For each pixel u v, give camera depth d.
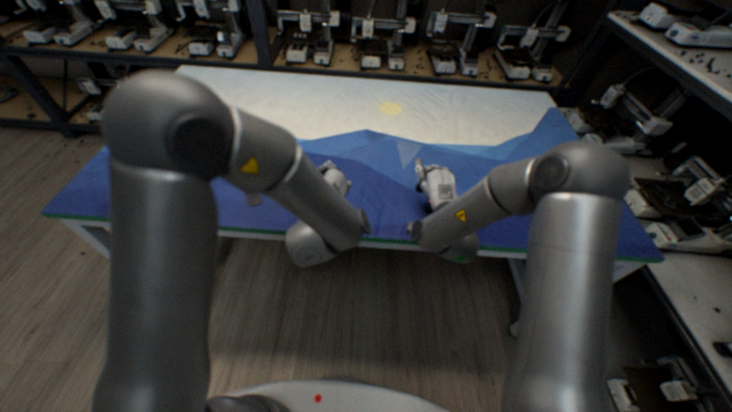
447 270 1.602
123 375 0.251
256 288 1.485
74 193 0.826
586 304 0.296
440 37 2.076
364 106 1.187
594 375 0.289
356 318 1.412
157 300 0.239
